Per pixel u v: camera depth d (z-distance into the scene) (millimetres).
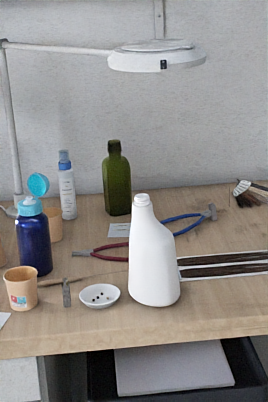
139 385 1319
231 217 1500
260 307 1131
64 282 1148
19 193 1577
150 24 1556
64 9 1528
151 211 1121
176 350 1423
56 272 1294
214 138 1671
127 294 1197
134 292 1152
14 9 1519
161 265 1112
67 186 1507
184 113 1641
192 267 1279
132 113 1630
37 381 1177
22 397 1186
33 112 1609
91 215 1558
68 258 1349
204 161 1691
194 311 1130
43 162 1657
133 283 1149
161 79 1605
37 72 1575
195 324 1102
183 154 1679
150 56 1105
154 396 1247
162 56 1103
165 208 1573
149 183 1700
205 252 1340
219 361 1378
